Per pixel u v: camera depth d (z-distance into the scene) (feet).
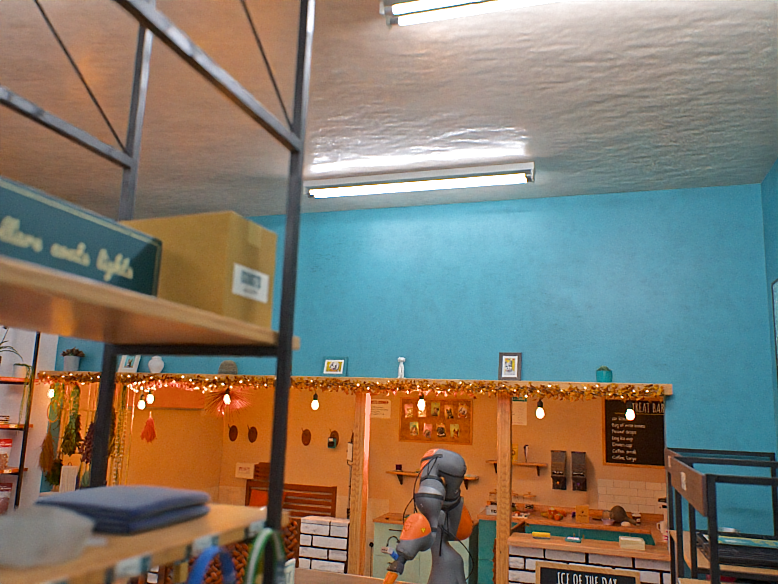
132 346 4.901
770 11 7.922
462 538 11.449
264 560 4.283
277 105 10.890
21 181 15.224
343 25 8.549
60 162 13.902
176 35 3.368
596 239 14.416
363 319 15.826
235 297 4.369
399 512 23.866
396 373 15.334
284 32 8.761
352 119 11.307
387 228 16.035
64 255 3.602
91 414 19.827
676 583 12.805
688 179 13.495
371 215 16.230
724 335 13.292
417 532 10.033
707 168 12.875
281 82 10.113
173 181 14.822
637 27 8.347
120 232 4.024
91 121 11.795
